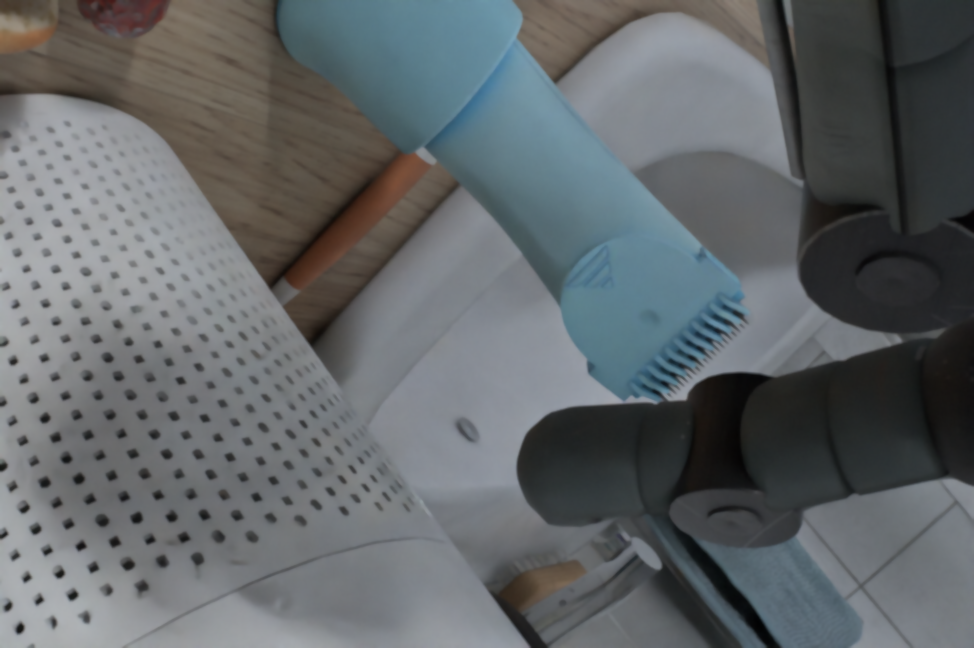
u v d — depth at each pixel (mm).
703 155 913
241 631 254
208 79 384
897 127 92
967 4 84
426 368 828
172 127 390
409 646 270
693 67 520
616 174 336
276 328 335
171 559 259
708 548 1200
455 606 292
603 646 1078
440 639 277
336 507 289
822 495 142
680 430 154
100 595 252
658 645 1157
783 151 651
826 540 1577
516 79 349
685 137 567
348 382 550
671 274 315
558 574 950
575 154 338
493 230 524
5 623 248
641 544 754
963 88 89
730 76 547
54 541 257
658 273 315
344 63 366
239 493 276
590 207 328
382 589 278
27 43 267
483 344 912
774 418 145
